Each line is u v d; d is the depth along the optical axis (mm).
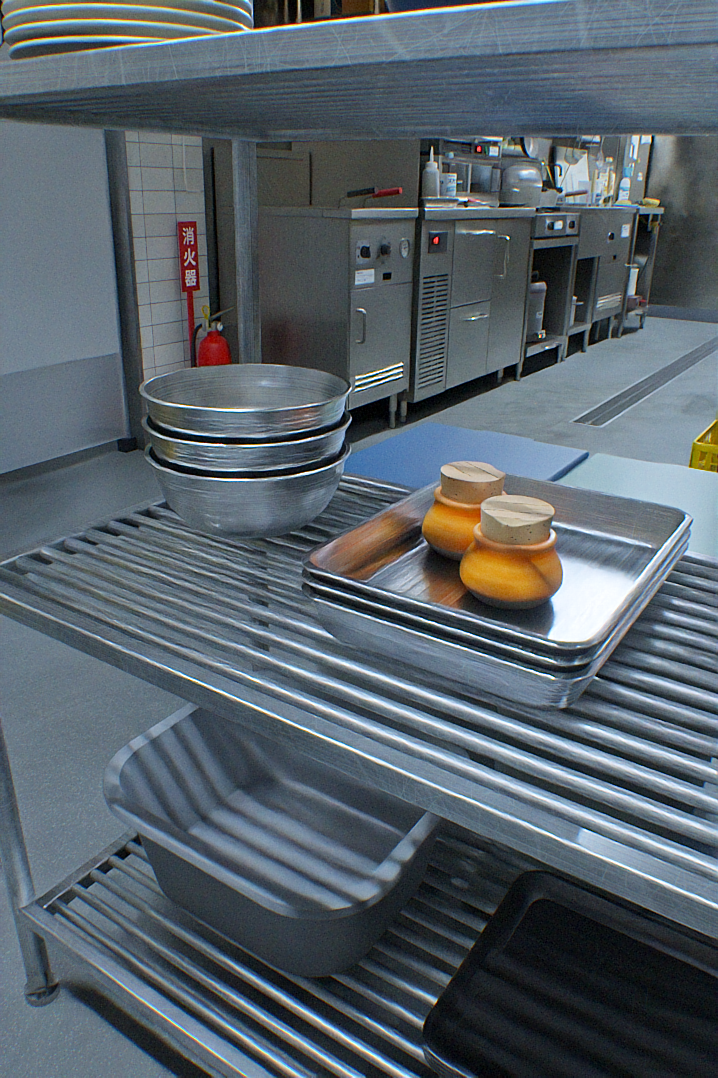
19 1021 946
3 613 708
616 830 455
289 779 1107
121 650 624
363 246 2818
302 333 2986
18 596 699
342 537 665
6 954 1031
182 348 3062
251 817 1042
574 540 770
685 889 413
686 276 6416
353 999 985
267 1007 972
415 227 3113
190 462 751
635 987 806
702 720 555
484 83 479
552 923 878
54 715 1508
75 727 1476
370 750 515
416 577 691
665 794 493
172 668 599
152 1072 895
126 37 551
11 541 2243
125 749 935
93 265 2704
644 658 626
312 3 3204
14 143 2371
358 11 3015
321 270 2854
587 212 4481
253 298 997
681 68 417
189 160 2876
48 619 669
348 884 943
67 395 2737
